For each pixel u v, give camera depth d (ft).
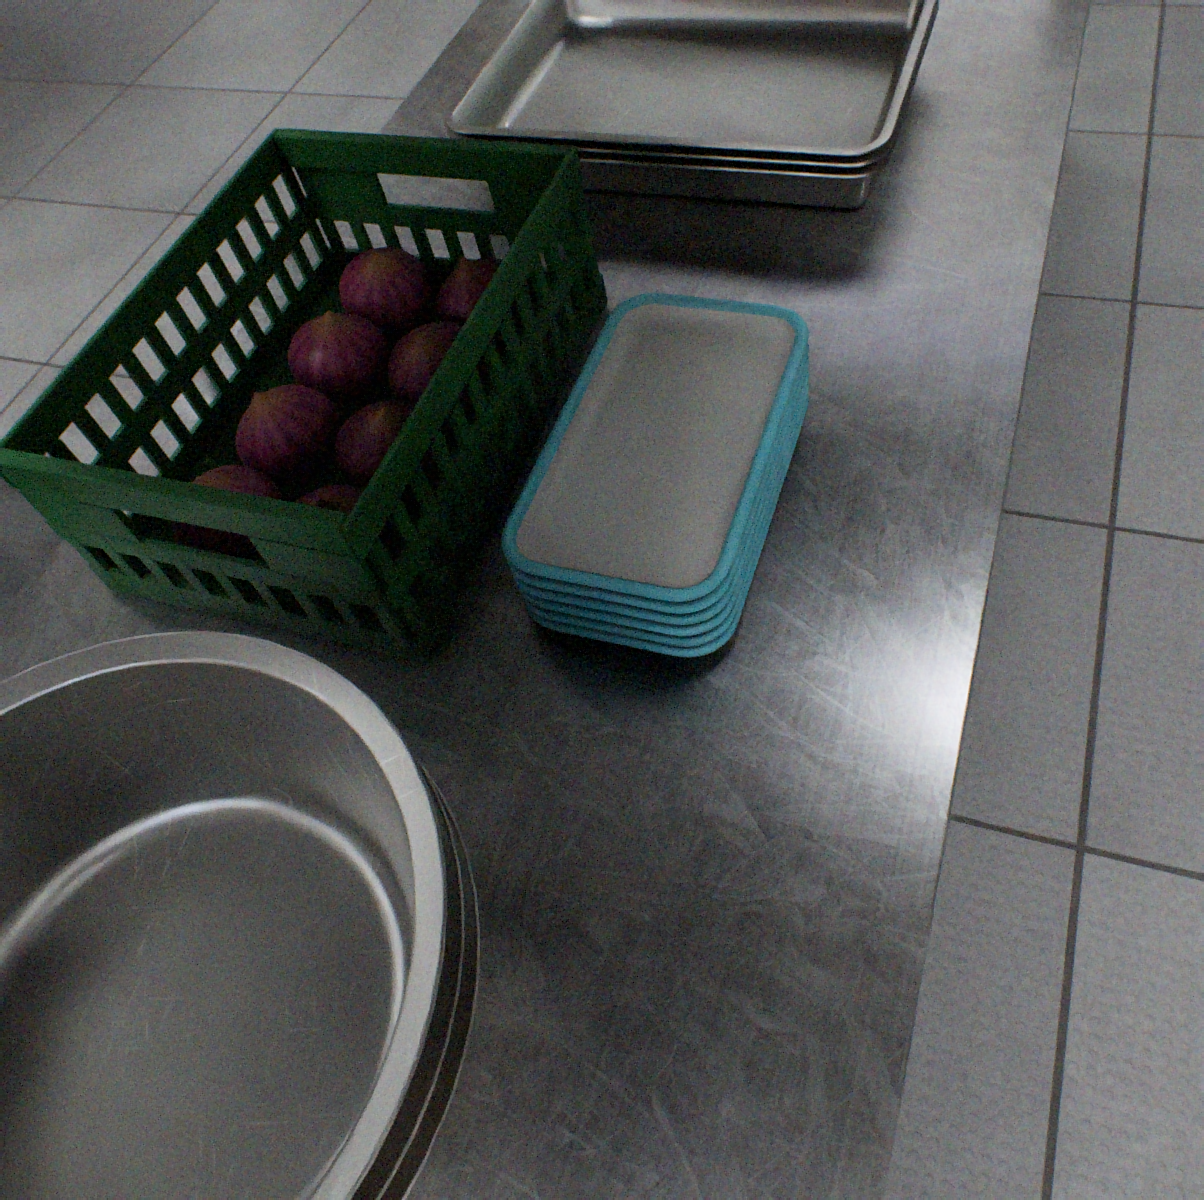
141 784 1.792
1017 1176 2.048
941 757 1.887
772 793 1.893
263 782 1.803
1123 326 3.359
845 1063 1.615
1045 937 2.301
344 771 1.645
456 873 1.436
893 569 2.143
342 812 1.749
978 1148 2.085
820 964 1.706
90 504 2.064
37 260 4.509
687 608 1.895
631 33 3.468
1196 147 3.840
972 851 2.436
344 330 2.538
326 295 2.926
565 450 2.158
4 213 4.782
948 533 2.176
